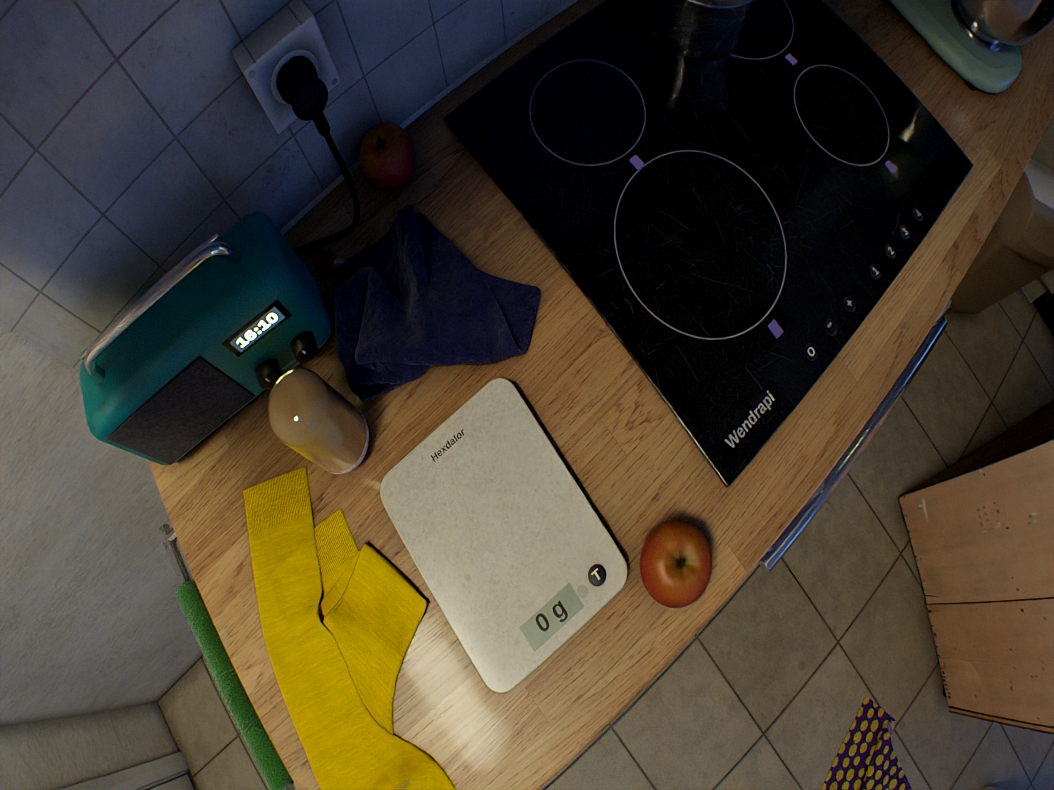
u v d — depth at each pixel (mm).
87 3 301
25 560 622
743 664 1318
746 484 538
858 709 1258
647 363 569
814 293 576
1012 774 1139
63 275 435
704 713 1296
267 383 534
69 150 366
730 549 524
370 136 592
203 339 453
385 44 558
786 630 1329
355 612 523
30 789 775
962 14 631
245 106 486
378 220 637
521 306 594
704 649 1336
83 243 435
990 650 1004
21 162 333
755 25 677
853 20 685
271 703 513
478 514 531
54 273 425
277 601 536
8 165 324
